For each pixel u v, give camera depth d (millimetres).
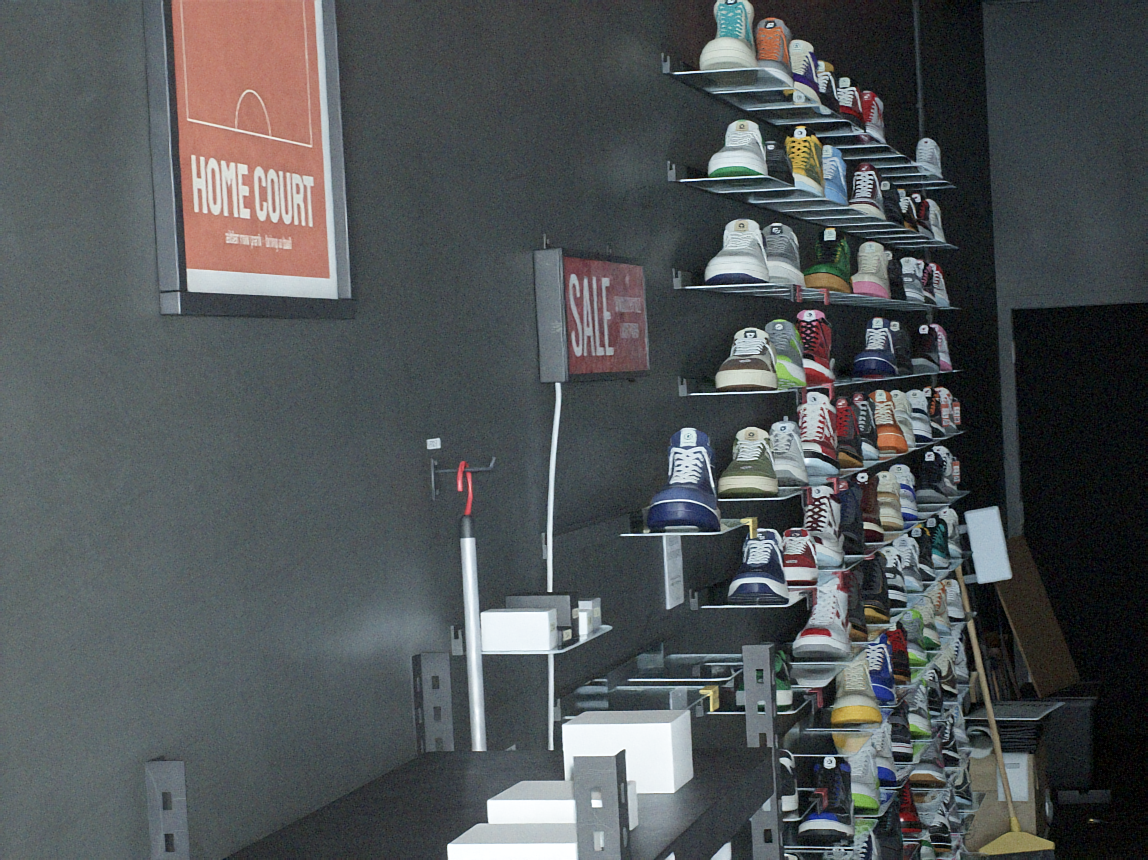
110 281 2232
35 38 2109
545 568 3629
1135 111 11500
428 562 3093
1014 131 11642
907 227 7111
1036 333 11650
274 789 2559
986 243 11271
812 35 6413
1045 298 11622
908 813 6436
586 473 3892
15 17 2075
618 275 3988
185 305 2339
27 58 2093
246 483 2523
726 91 4965
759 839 2899
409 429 3044
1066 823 9560
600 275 3869
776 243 5097
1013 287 11669
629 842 2149
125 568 2235
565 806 2339
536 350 3636
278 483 2610
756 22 5599
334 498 2774
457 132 3299
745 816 2682
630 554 4159
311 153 2735
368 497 2885
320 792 2688
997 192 11672
